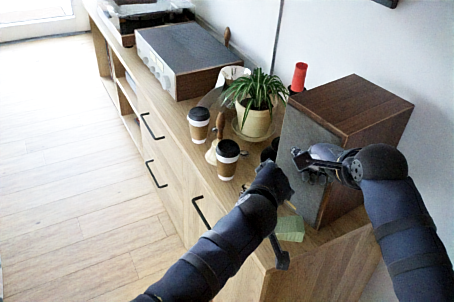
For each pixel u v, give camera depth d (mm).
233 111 1286
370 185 496
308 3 1146
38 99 2426
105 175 1903
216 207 984
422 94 881
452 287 410
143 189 1836
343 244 921
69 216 1689
